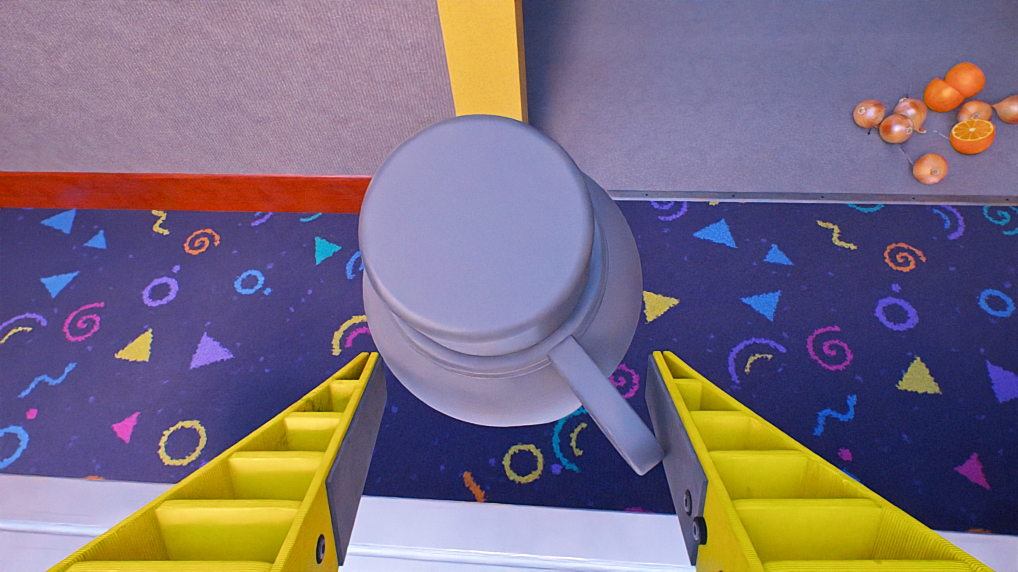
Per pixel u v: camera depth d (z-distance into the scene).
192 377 1.589
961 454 1.369
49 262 1.820
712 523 0.110
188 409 1.542
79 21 1.397
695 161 1.872
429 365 0.149
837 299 1.593
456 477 1.411
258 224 1.847
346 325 1.643
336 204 1.821
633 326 0.161
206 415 1.531
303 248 1.789
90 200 1.891
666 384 0.143
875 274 1.625
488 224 0.118
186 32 1.399
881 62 2.052
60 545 0.628
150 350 1.639
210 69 1.476
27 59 1.492
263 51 1.424
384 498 0.632
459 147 0.121
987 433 1.390
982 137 1.750
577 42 2.204
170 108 1.582
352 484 0.128
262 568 0.093
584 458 1.416
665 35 2.195
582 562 0.596
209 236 1.834
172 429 1.516
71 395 1.583
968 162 1.805
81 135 1.682
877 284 1.609
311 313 1.669
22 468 1.487
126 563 0.094
